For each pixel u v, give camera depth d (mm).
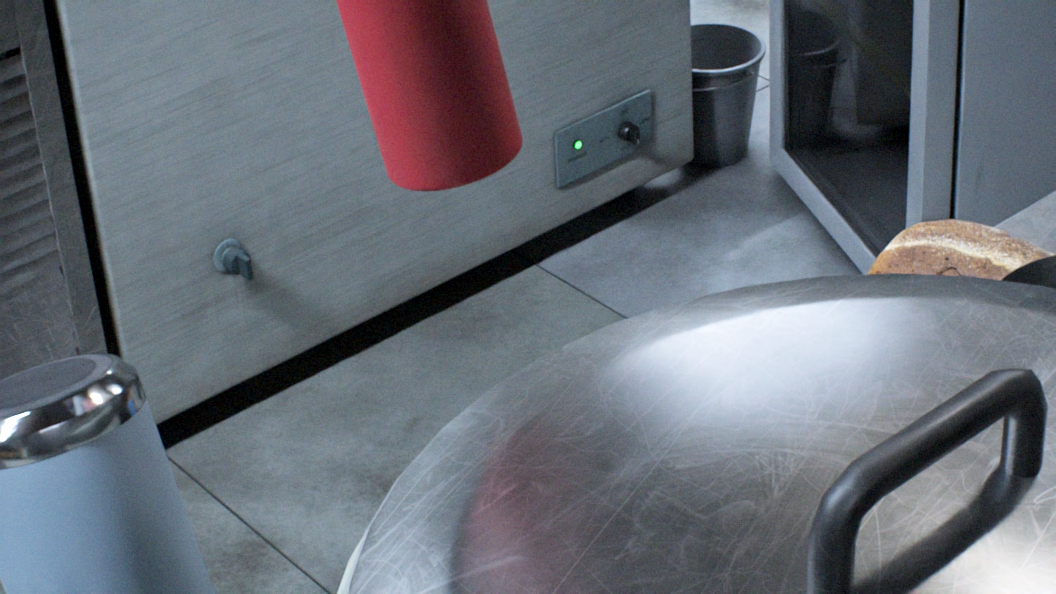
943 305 781
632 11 2821
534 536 680
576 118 2831
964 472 677
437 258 2763
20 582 814
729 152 3092
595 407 738
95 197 2370
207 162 2455
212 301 2542
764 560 650
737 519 669
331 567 2404
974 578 633
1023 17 2493
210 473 2561
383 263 2703
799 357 751
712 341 768
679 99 2951
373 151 2618
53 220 2335
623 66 2852
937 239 1174
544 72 2758
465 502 703
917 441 624
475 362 2727
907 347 752
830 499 612
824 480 678
